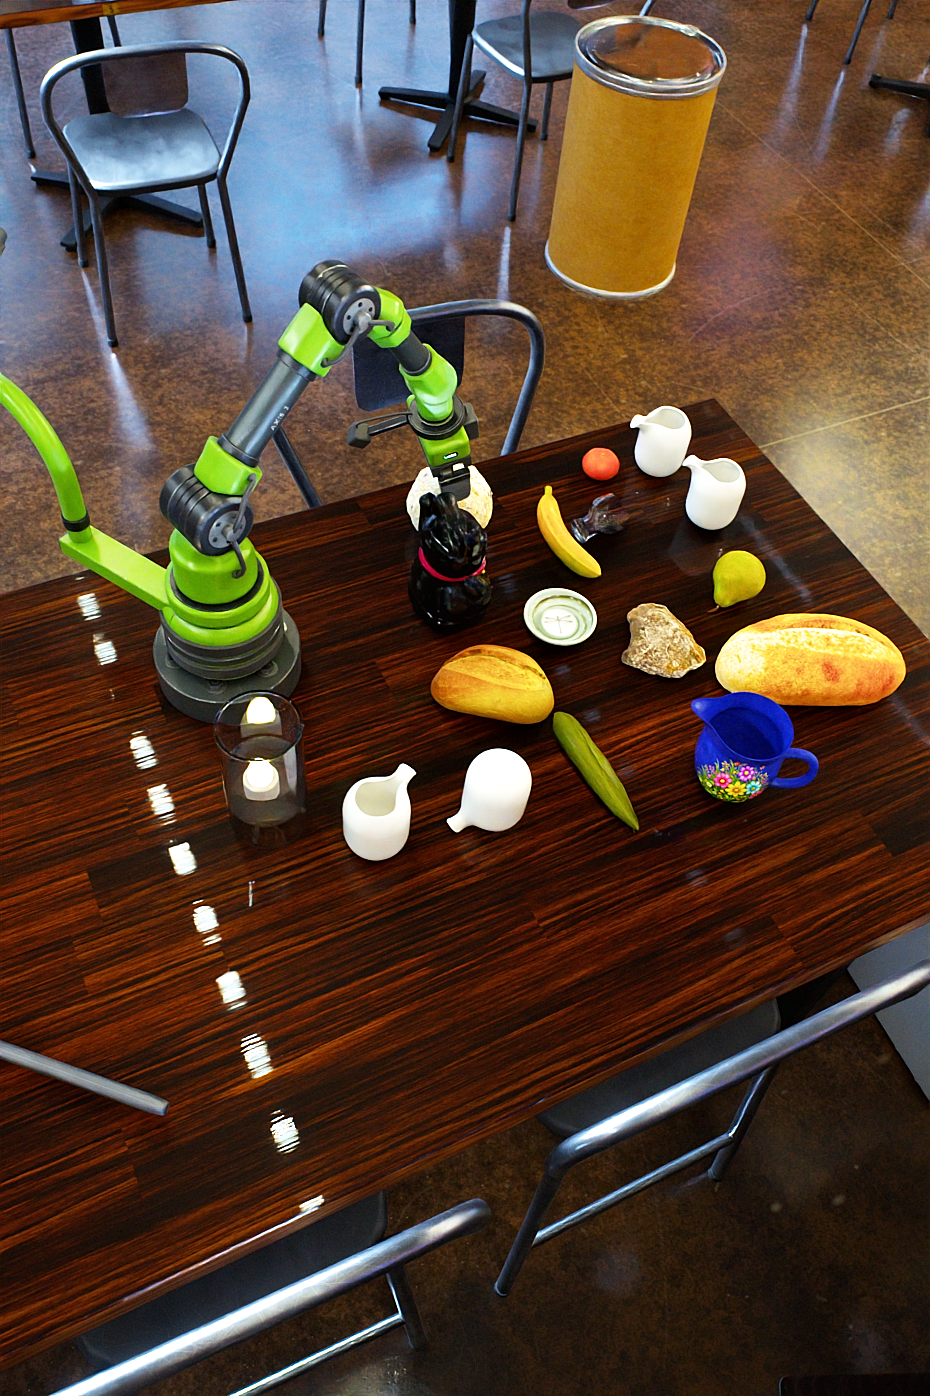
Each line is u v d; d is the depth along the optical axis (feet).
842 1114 6.775
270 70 13.911
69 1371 5.685
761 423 10.585
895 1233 6.392
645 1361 5.915
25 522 9.116
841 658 4.683
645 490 5.555
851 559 5.381
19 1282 3.309
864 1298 6.176
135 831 4.225
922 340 11.584
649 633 4.867
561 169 11.103
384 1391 5.743
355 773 4.453
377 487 9.672
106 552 4.407
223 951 3.972
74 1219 3.422
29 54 13.695
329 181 12.500
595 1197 6.386
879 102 14.681
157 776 4.374
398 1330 5.913
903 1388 4.726
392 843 4.087
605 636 4.975
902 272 12.313
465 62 12.028
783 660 4.671
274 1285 4.159
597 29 10.495
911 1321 6.125
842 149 13.850
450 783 4.460
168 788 4.346
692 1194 6.436
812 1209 6.436
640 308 11.527
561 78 11.400
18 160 12.276
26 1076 3.663
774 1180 6.516
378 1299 5.992
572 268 11.533
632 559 5.268
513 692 4.459
